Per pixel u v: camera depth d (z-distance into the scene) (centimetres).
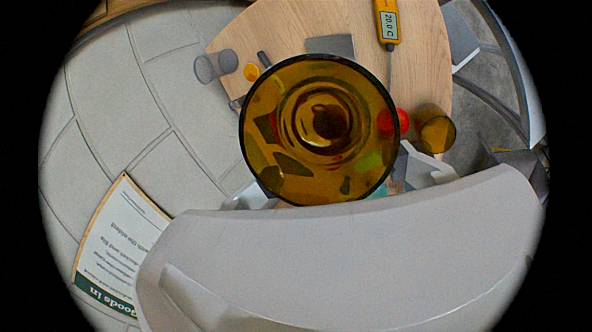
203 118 37.5
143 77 18.9
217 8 28.1
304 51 23.8
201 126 37.3
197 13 23.2
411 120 23.4
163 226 26.9
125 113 17.4
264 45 25.4
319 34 19.8
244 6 37.4
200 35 28.5
